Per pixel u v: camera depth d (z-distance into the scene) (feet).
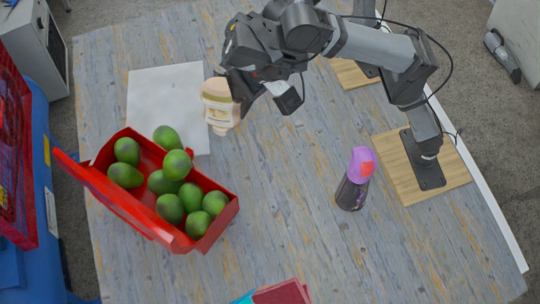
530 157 7.101
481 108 7.640
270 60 2.334
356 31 2.319
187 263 3.315
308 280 3.245
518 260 3.271
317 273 3.272
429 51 2.482
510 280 3.178
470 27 8.752
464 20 8.861
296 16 2.188
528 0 7.122
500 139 7.295
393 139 3.831
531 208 6.598
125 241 3.400
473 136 7.327
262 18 3.134
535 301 5.777
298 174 3.701
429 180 3.586
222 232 3.445
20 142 4.754
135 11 8.995
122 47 4.478
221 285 3.229
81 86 4.218
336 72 4.220
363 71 4.202
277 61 2.355
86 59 4.407
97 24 8.834
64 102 7.770
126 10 9.025
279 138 3.881
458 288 3.174
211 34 4.542
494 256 3.293
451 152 3.760
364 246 3.375
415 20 8.801
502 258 3.280
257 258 3.337
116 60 4.384
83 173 2.842
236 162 3.763
